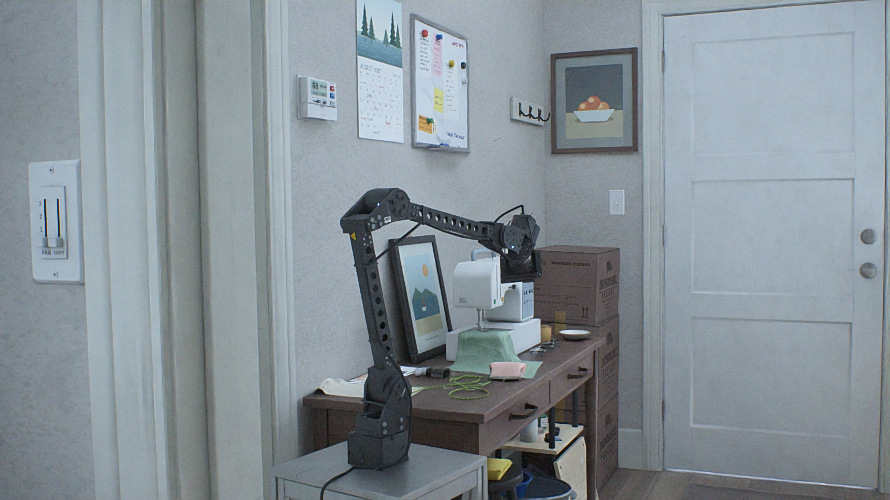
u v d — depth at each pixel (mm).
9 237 820
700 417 3814
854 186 3499
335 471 1755
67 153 782
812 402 3621
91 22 740
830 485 3624
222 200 786
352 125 2389
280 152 2050
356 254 1755
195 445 770
